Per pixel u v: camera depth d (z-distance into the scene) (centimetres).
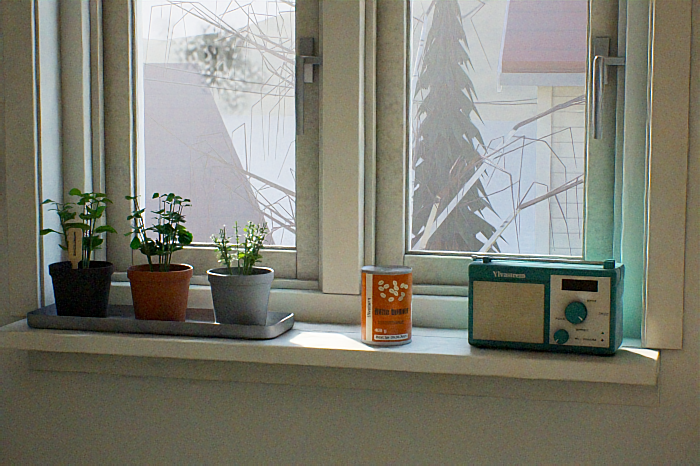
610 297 203.4
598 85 217.2
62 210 228.1
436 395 220.7
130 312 234.2
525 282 207.1
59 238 239.9
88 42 239.6
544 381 215.2
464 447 220.5
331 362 210.7
